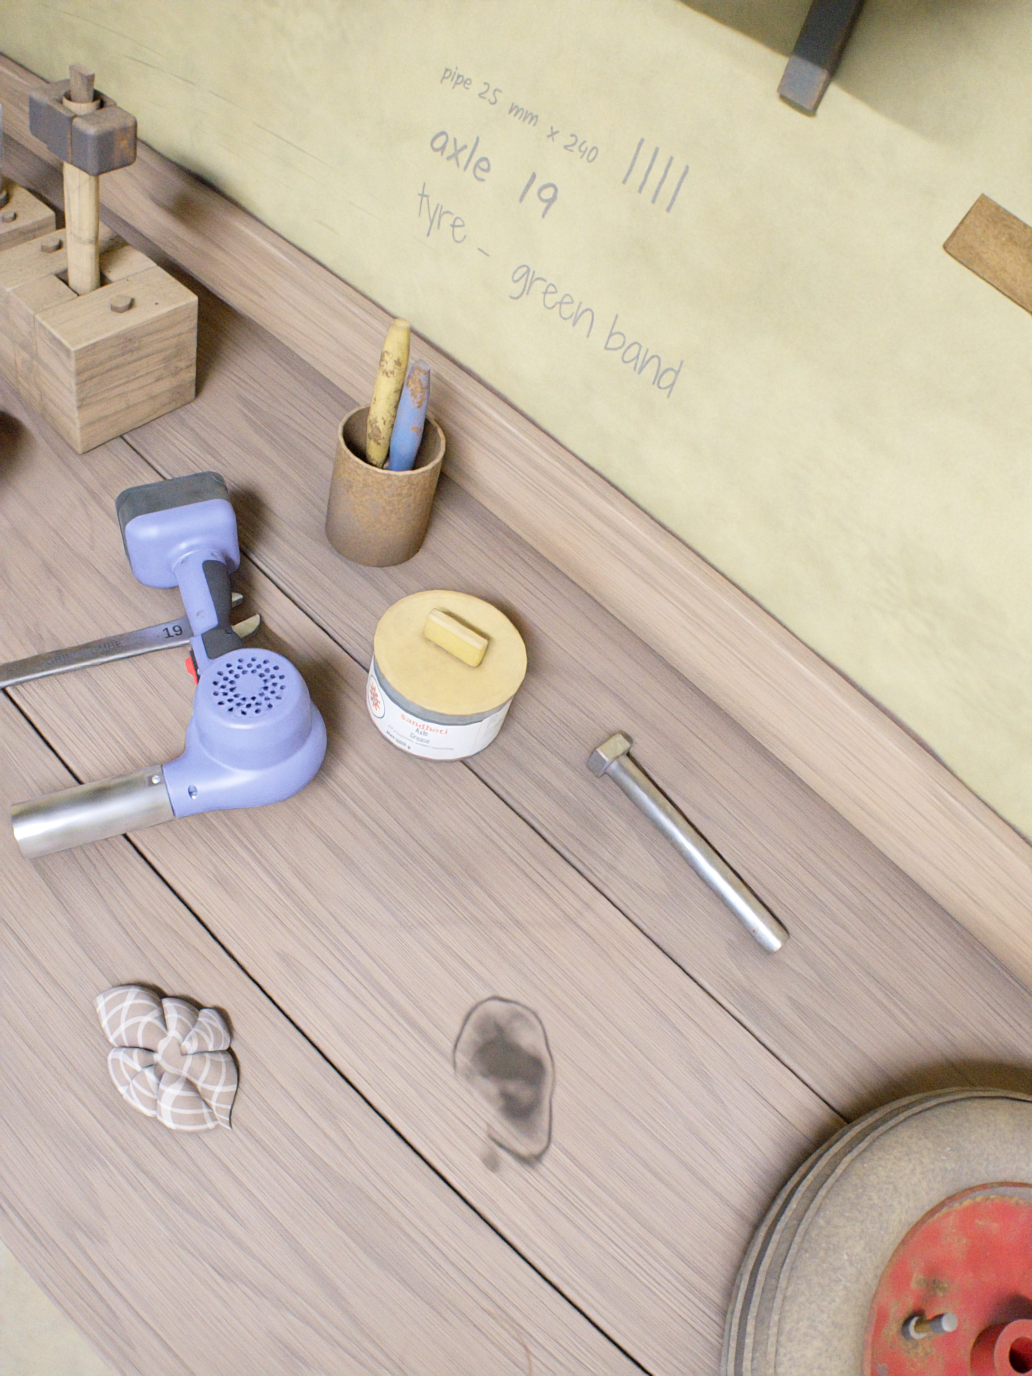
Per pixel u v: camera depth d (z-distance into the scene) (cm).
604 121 62.5
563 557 85.1
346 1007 62.8
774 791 78.7
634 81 59.3
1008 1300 55.1
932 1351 52.7
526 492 84.0
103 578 76.1
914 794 72.6
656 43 56.6
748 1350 50.5
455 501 88.2
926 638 67.9
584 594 85.5
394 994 63.9
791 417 66.1
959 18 43.8
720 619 77.0
